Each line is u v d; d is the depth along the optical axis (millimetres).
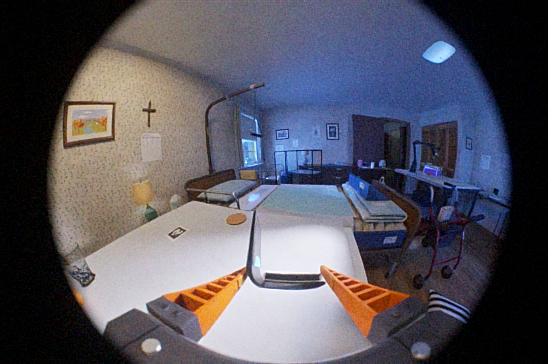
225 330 99
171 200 890
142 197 540
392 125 2596
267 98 2167
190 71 812
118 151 378
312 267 252
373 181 1204
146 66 325
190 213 549
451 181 632
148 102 526
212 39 488
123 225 418
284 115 2725
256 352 68
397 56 436
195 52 570
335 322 110
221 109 1536
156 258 217
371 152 2211
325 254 288
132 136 478
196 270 225
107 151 281
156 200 774
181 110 917
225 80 1282
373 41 412
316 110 2456
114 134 307
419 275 391
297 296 180
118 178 402
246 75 1265
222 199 1006
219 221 485
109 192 322
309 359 53
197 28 302
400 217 521
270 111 2794
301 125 2680
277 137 2944
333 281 73
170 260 231
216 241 355
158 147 760
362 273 201
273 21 413
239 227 444
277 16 359
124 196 457
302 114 2588
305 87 1719
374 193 727
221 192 789
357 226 639
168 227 397
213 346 63
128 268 128
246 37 574
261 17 359
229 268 252
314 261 270
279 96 2105
